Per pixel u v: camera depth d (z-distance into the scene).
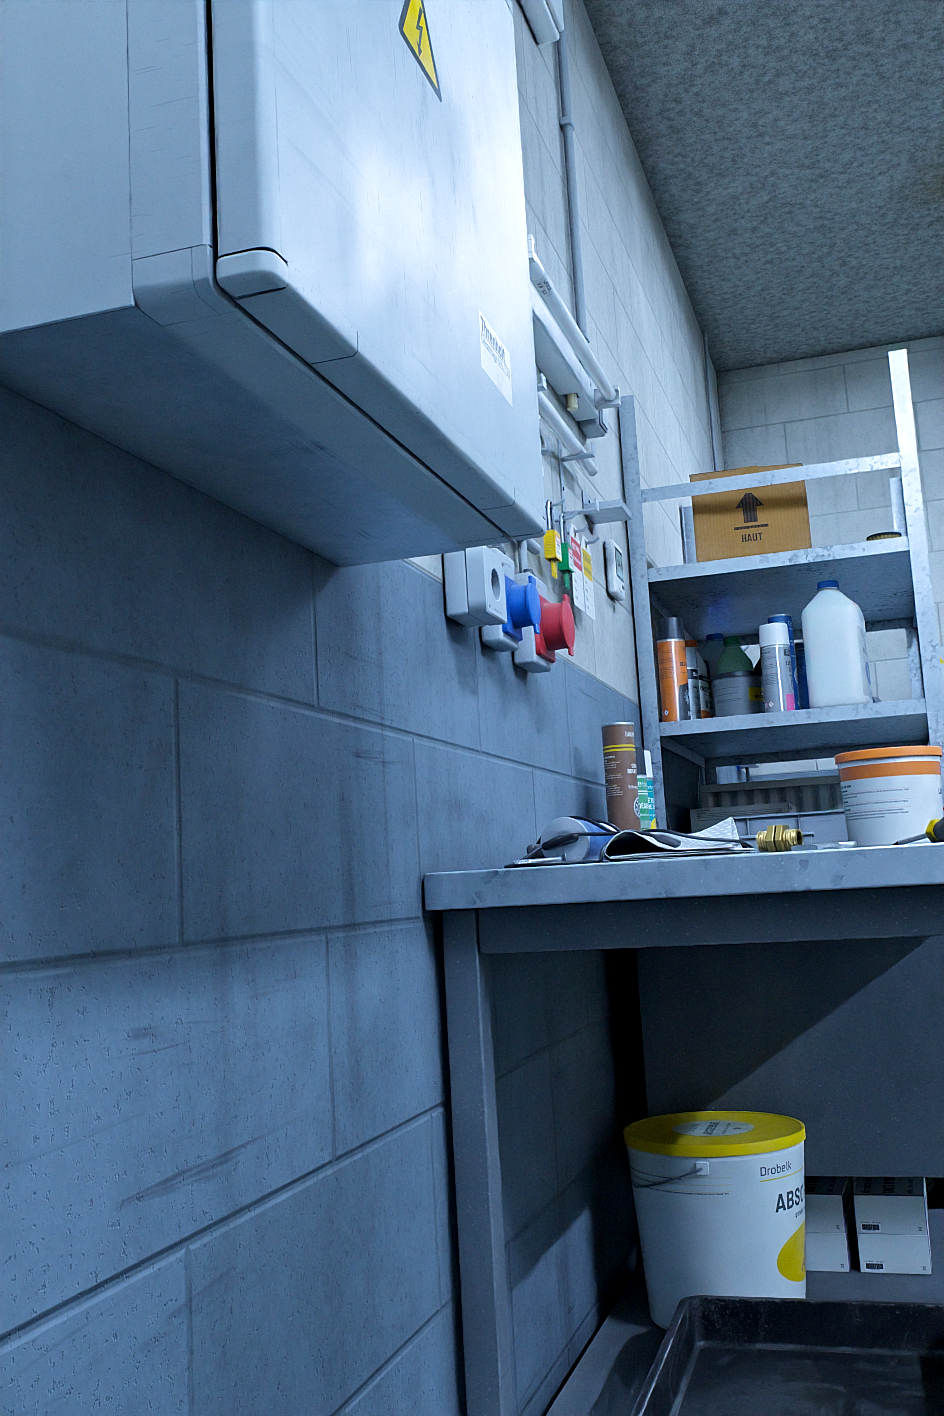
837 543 5.055
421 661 1.476
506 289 1.148
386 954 1.290
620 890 1.334
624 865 1.335
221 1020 0.967
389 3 0.904
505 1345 1.364
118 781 0.867
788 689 2.777
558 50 2.605
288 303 0.704
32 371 0.769
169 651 0.947
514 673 1.855
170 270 0.686
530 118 2.324
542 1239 1.715
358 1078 1.196
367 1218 1.185
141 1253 0.840
